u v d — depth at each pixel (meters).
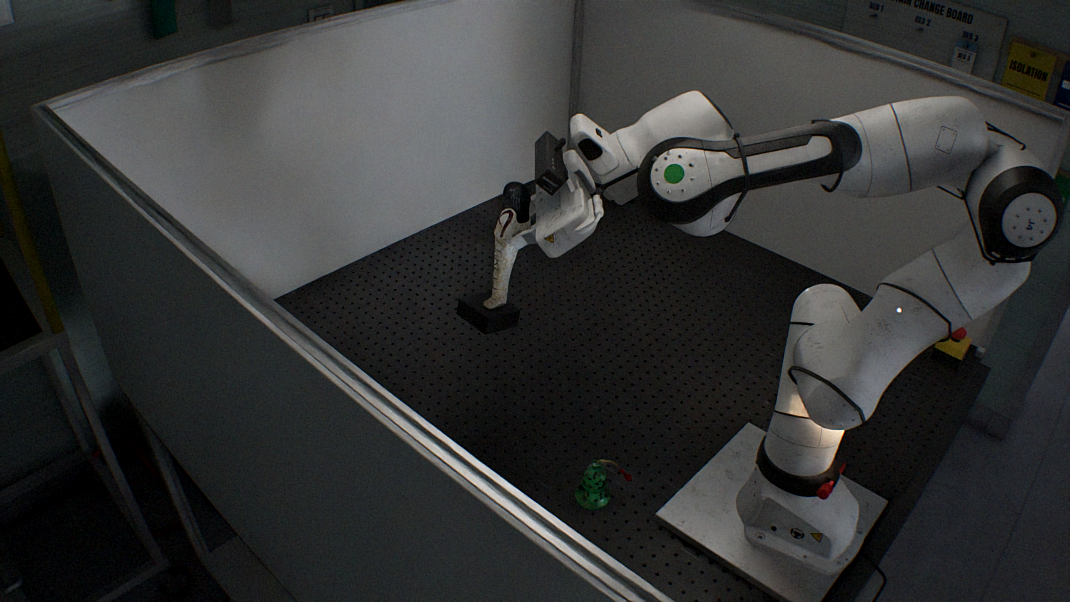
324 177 1.663
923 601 1.979
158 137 1.324
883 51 1.510
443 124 1.865
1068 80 1.886
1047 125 1.341
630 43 1.983
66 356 1.418
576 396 1.477
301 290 1.730
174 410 1.112
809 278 1.851
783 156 0.837
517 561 0.516
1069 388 2.758
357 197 1.759
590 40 2.069
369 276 1.786
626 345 1.611
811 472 1.105
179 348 0.928
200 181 1.432
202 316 0.795
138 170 1.320
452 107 1.862
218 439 0.975
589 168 1.008
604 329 1.658
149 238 0.832
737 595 1.114
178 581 1.889
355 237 1.807
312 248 1.722
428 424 0.573
